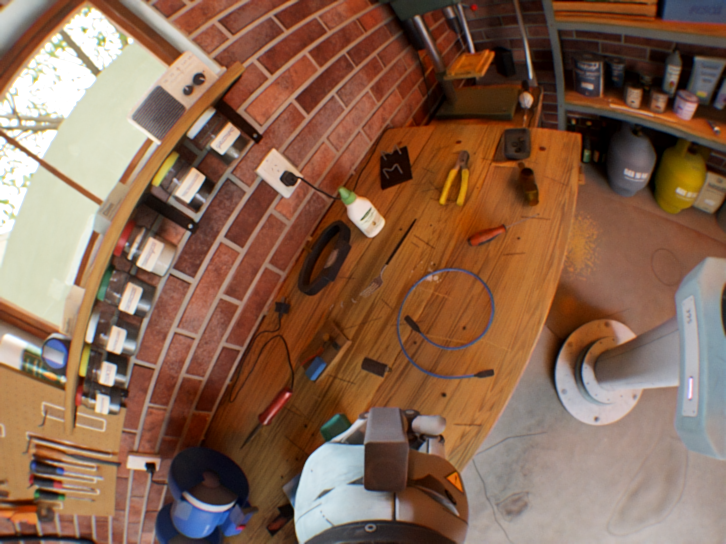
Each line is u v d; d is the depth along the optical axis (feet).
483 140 1.672
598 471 1.706
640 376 1.120
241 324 2.042
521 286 1.134
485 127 1.717
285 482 1.331
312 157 2.022
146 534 1.367
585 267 3.050
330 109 1.946
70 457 0.777
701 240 1.570
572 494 1.763
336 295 1.814
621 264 2.654
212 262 1.691
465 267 1.360
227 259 1.777
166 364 1.583
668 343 0.777
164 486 1.667
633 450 1.497
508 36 2.506
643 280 2.320
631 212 2.714
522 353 1.003
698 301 0.439
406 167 1.950
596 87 1.767
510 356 1.030
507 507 2.202
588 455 1.932
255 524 1.251
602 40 1.413
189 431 1.851
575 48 1.889
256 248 1.939
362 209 1.650
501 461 2.634
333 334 1.609
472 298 1.263
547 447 2.364
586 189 3.410
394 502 0.195
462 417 1.027
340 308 1.741
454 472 0.277
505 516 2.134
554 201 1.180
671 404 1.357
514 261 1.206
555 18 1.249
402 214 1.801
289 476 1.340
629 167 2.274
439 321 1.315
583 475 1.821
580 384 2.285
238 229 1.774
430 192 1.744
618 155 2.369
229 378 2.109
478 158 1.627
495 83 2.877
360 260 1.832
